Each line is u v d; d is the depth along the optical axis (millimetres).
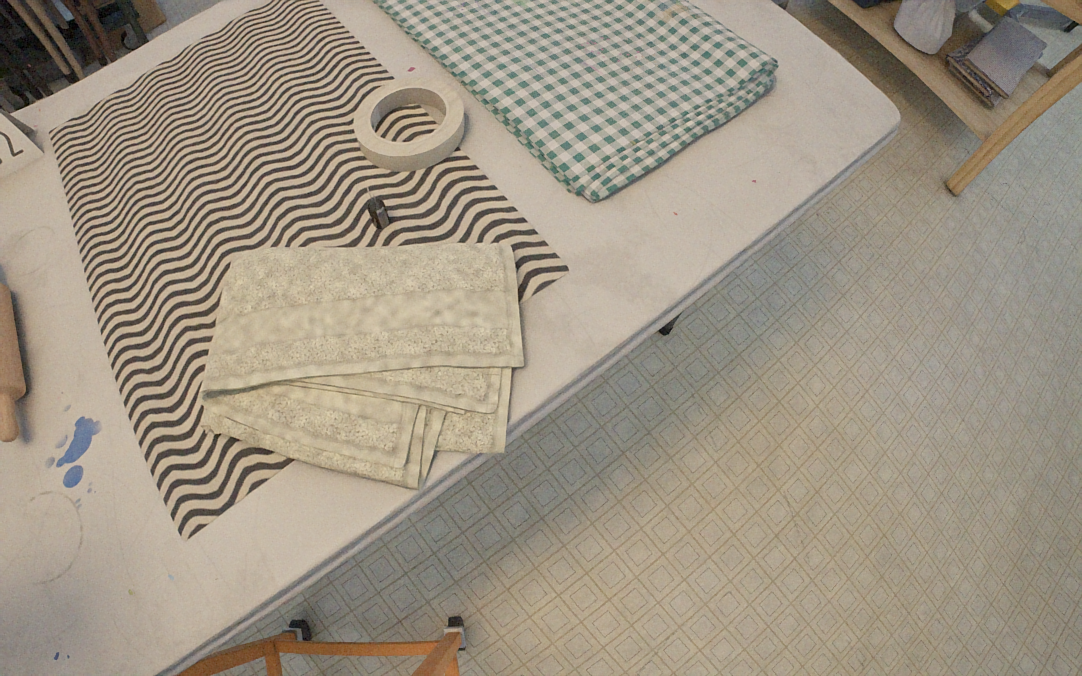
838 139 581
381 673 964
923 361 1305
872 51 1806
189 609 354
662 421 1202
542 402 447
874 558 1108
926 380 1285
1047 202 1623
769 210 530
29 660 323
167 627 345
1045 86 1082
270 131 527
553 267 487
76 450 388
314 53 575
